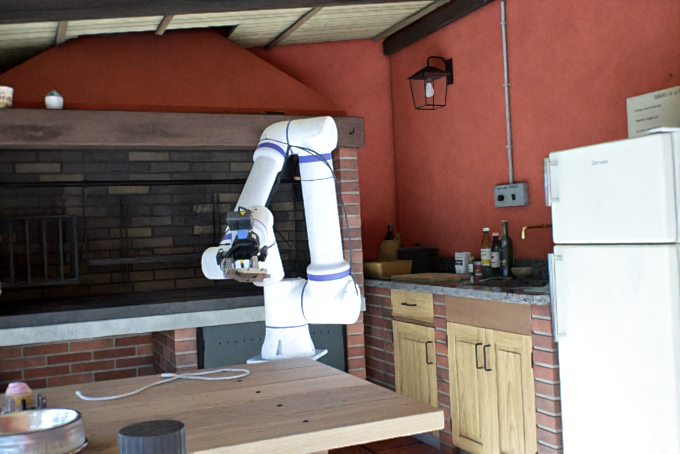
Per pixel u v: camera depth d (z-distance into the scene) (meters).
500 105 4.132
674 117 3.036
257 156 2.495
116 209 4.393
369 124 5.251
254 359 2.640
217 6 3.303
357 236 4.199
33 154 4.211
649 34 3.145
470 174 4.434
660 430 2.389
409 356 3.939
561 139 3.680
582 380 2.716
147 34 4.086
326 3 3.530
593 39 3.450
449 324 3.549
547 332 2.885
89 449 1.424
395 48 5.141
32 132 3.473
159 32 4.000
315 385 1.924
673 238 2.352
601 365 2.623
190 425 1.573
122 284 4.394
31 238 4.193
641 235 2.430
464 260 4.318
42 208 4.226
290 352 2.612
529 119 3.903
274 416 1.622
